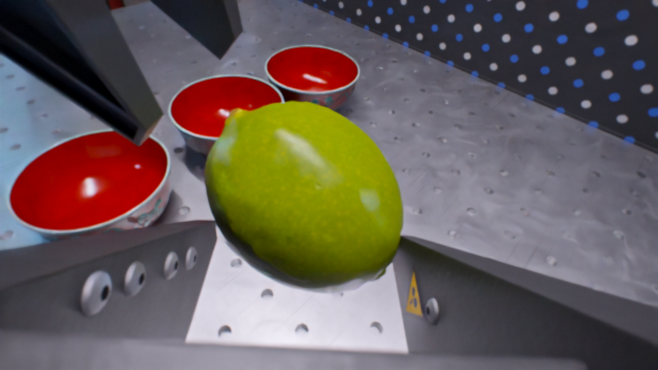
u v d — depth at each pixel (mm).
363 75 667
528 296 53
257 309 339
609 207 466
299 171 89
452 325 77
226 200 94
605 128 585
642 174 521
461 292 74
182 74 627
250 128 96
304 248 91
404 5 721
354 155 97
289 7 881
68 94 75
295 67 595
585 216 452
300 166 90
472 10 636
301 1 911
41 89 566
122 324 60
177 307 89
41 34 66
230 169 93
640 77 522
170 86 597
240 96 519
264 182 89
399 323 338
